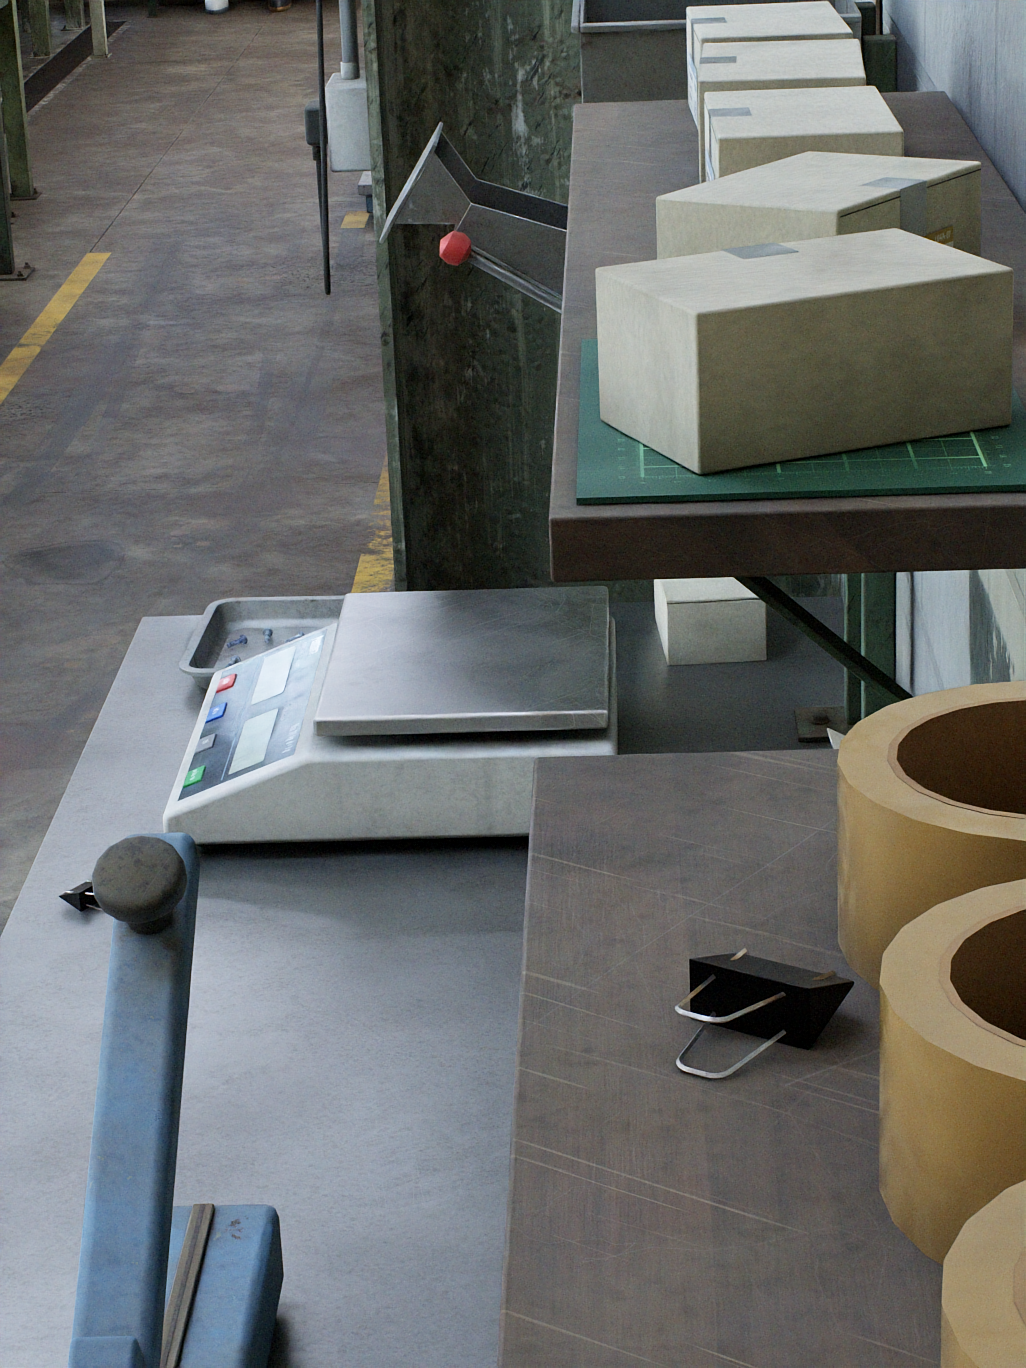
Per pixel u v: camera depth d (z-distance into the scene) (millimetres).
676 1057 681
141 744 2539
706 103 1538
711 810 815
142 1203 1425
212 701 2501
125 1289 1398
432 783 2270
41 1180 1845
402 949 2137
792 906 755
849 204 1249
